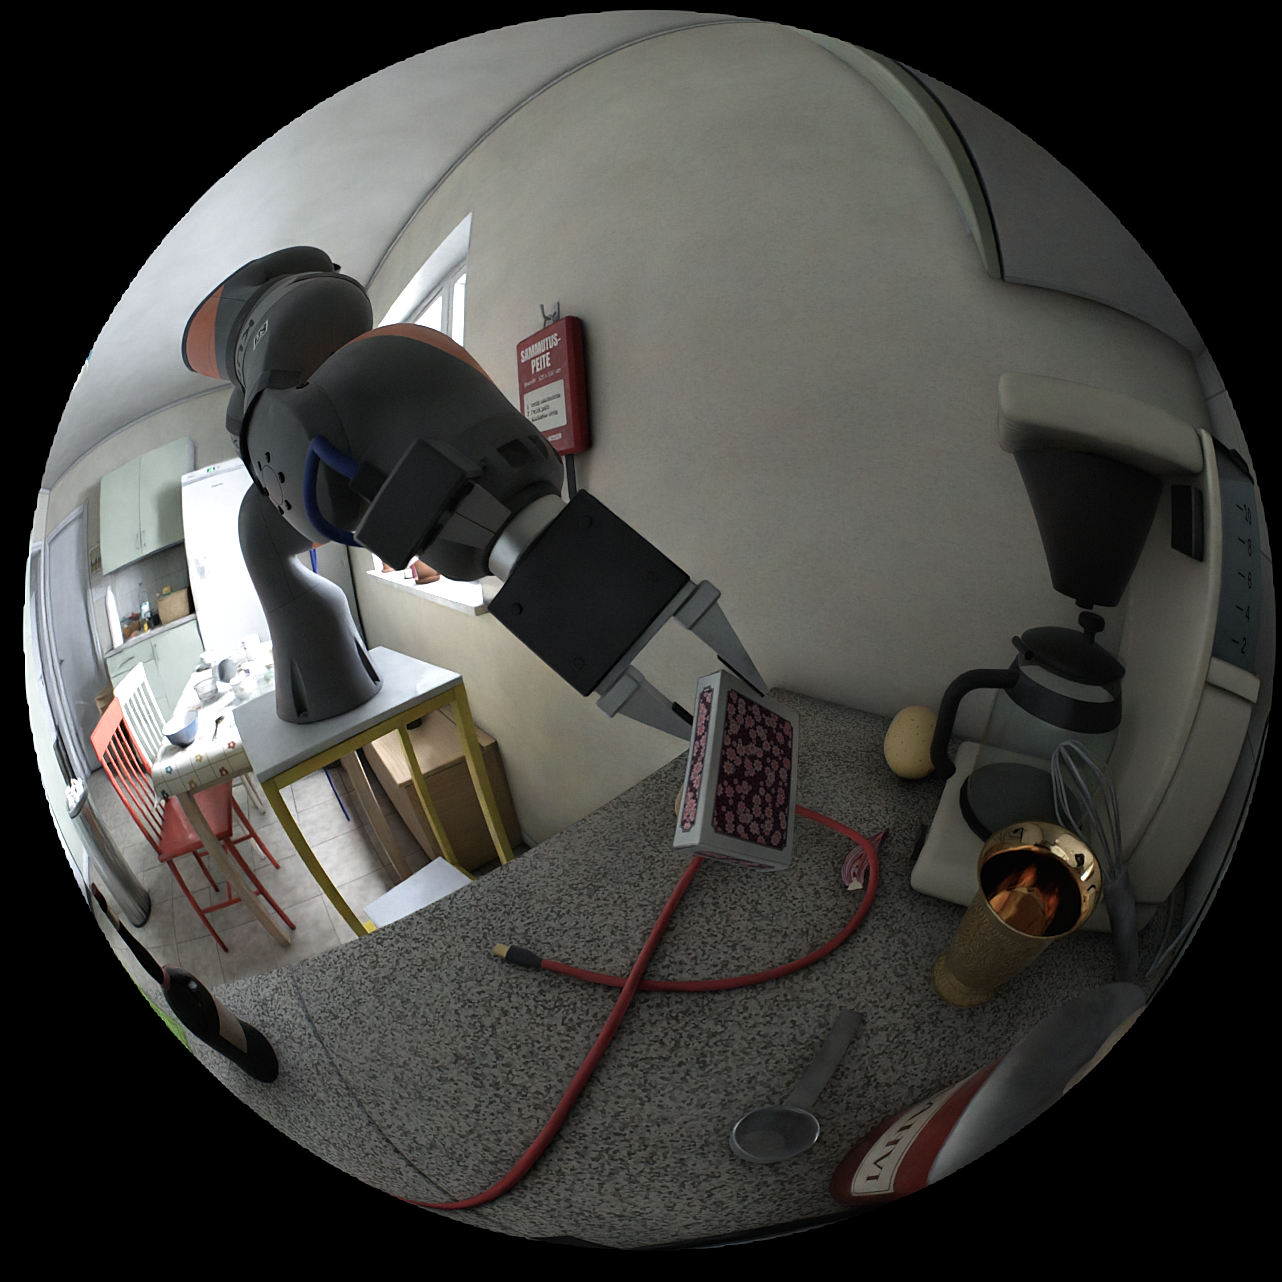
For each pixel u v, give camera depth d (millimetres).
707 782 197
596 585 219
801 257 377
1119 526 134
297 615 581
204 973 448
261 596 555
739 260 429
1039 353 243
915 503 405
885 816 330
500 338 805
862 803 352
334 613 641
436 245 928
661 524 655
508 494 208
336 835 1394
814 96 190
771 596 564
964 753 333
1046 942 103
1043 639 213
